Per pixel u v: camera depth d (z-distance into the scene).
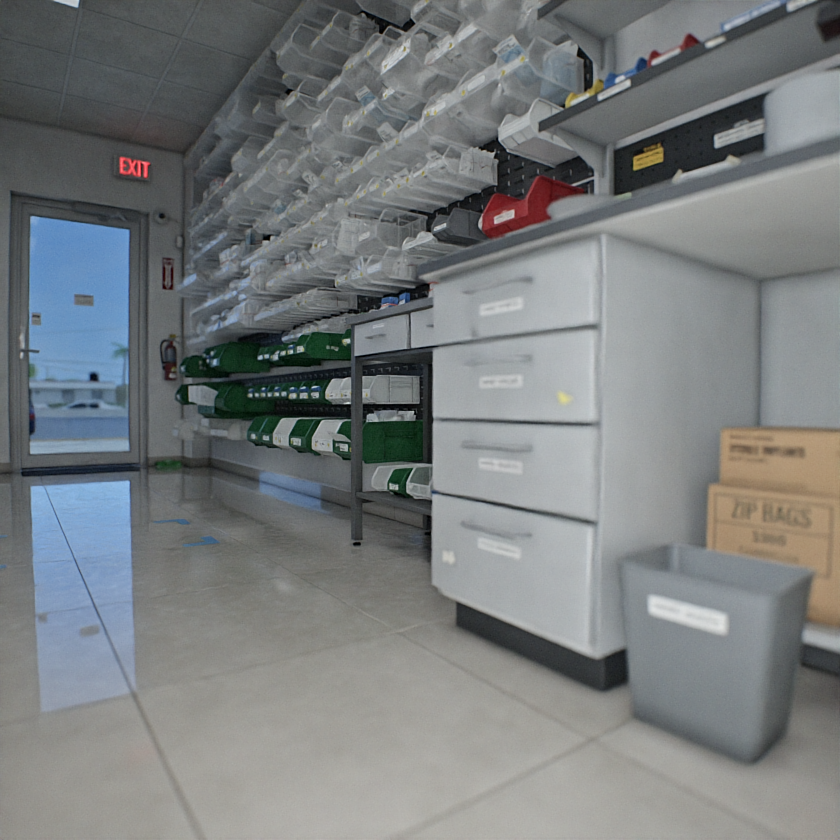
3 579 1.831
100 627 1.454
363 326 2.291
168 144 5.335
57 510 3.084
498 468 1.275
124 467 5.261
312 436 2.901
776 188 0.830
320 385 3.085
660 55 1.419
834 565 1.032
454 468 1.399
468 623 1.469
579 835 0.744
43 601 1.635
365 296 3.128
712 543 1.215
